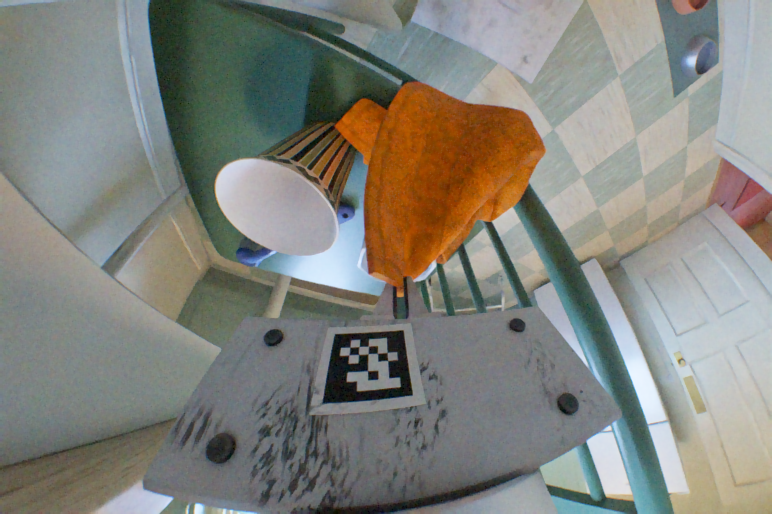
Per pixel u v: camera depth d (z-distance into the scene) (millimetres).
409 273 132
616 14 287
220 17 56
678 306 1044
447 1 287
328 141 128
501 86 474
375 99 143
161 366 60
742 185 833
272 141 147
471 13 312
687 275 1048
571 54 393
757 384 477
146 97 192
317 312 1341
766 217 1358
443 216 138
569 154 673
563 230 1063
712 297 871
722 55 283
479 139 150
